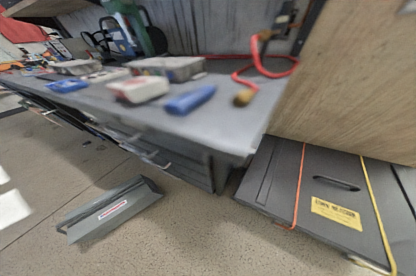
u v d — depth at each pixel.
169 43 0.622
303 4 0.349
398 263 0.359
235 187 0.893
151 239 0.701
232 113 0.181
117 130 0.396
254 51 0.242
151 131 0.196
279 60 0.415
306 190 0.531
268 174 0.591
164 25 0.561
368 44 0.369
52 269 0.637
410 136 0.512
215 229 0.714
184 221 0.756
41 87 0.374
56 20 0.831
